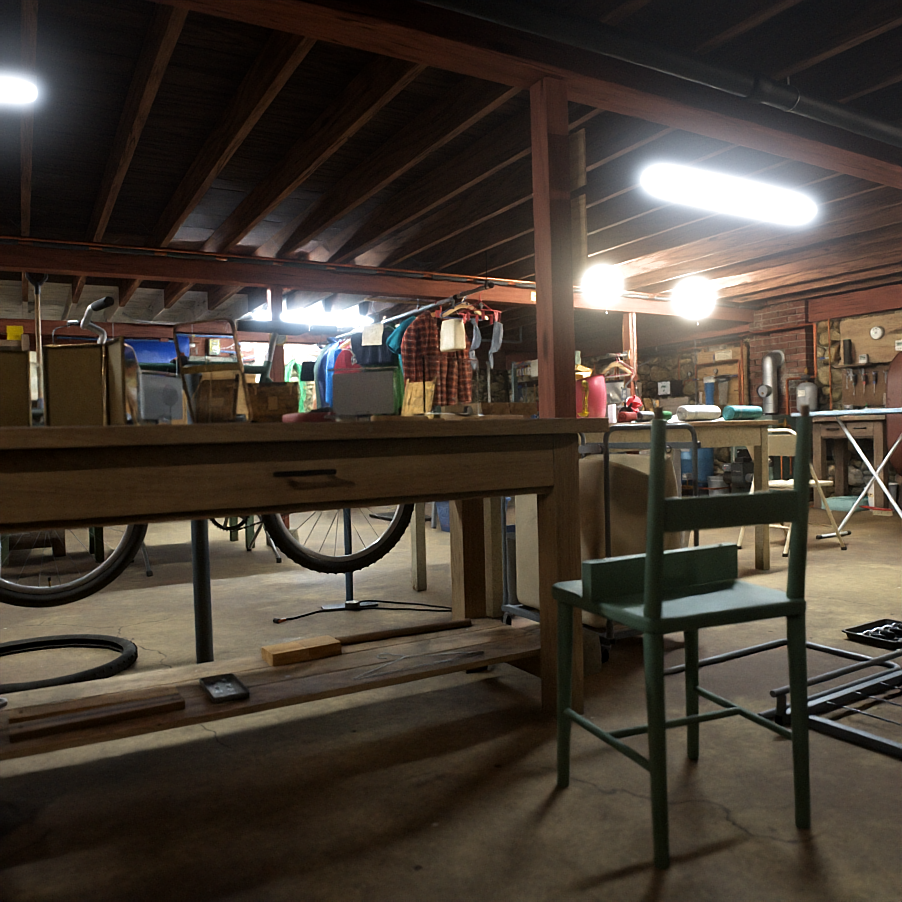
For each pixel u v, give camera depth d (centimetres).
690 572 159.4
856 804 151.4
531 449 198.5
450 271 644.1
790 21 265.6
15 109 320.3
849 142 316.7
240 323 277.9
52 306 782.9
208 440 151.4
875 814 147.0
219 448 158.5
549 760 178.9
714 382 864.7
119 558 257.6
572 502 205.2
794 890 123.7
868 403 710.5
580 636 207.0
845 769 167.5
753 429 404.8
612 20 233.0
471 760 180.2
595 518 257.5
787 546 448.3
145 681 189.3
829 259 598.9
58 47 271.2
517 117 345.2
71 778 173.9
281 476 160.9
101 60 282.5
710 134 290.2
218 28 264.1
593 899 123.9
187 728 204.4
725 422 386.9
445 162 404.0
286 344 1062.9
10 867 136.1
